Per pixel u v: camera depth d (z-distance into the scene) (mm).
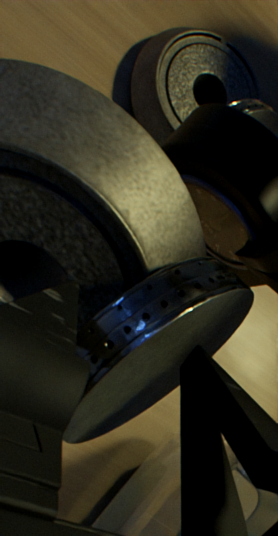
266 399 445
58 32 342
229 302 155
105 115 133
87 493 397
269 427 150
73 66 349
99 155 132
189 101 350
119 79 361
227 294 147
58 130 129
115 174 134
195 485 157
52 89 129
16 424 87
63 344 112
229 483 164
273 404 448
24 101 128
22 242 170
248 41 392
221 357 423
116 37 356
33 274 173
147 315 137
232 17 385
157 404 408
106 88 359
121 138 135
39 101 128
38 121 128
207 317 153
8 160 131
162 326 135
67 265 149
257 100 344
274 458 135
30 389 87
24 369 86
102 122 132
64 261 148
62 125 129
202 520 152
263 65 400
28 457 85
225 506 160
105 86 358
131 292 136
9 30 331
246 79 364
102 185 133
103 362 136
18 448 84
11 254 165
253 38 393
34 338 90
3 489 79
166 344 149
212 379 162
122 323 134
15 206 138
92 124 131
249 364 434
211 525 154
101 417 169
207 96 376
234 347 426
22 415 88
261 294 429
